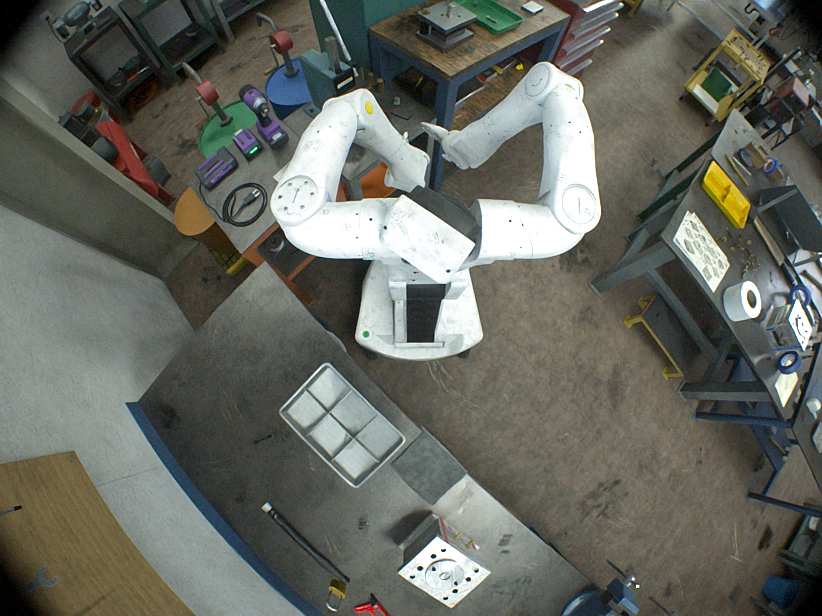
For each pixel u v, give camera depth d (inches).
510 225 20.25
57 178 35.27
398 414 37.09
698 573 61.29
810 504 61.12
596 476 67.39
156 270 71.59
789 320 35.88
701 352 73.30
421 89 57.51
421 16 38.08
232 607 23.35
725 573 60.74
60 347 27.74
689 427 69.60
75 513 16.13
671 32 100.65
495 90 59.47
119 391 33.96
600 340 73.14
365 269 74.51
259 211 40.72
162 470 31.48
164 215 60.99
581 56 68.39
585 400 70.60
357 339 57.09
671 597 60.10
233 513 34.03
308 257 56.51
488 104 58.63
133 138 81.02
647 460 68.07
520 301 74.20
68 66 58.65
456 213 19.00
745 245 45.16
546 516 65.61
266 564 32.93
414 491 35.50
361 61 53.22
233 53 87.68
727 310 42.13
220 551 29.03
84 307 36.81
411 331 51.32
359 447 36.23
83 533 15.53
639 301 74.93
